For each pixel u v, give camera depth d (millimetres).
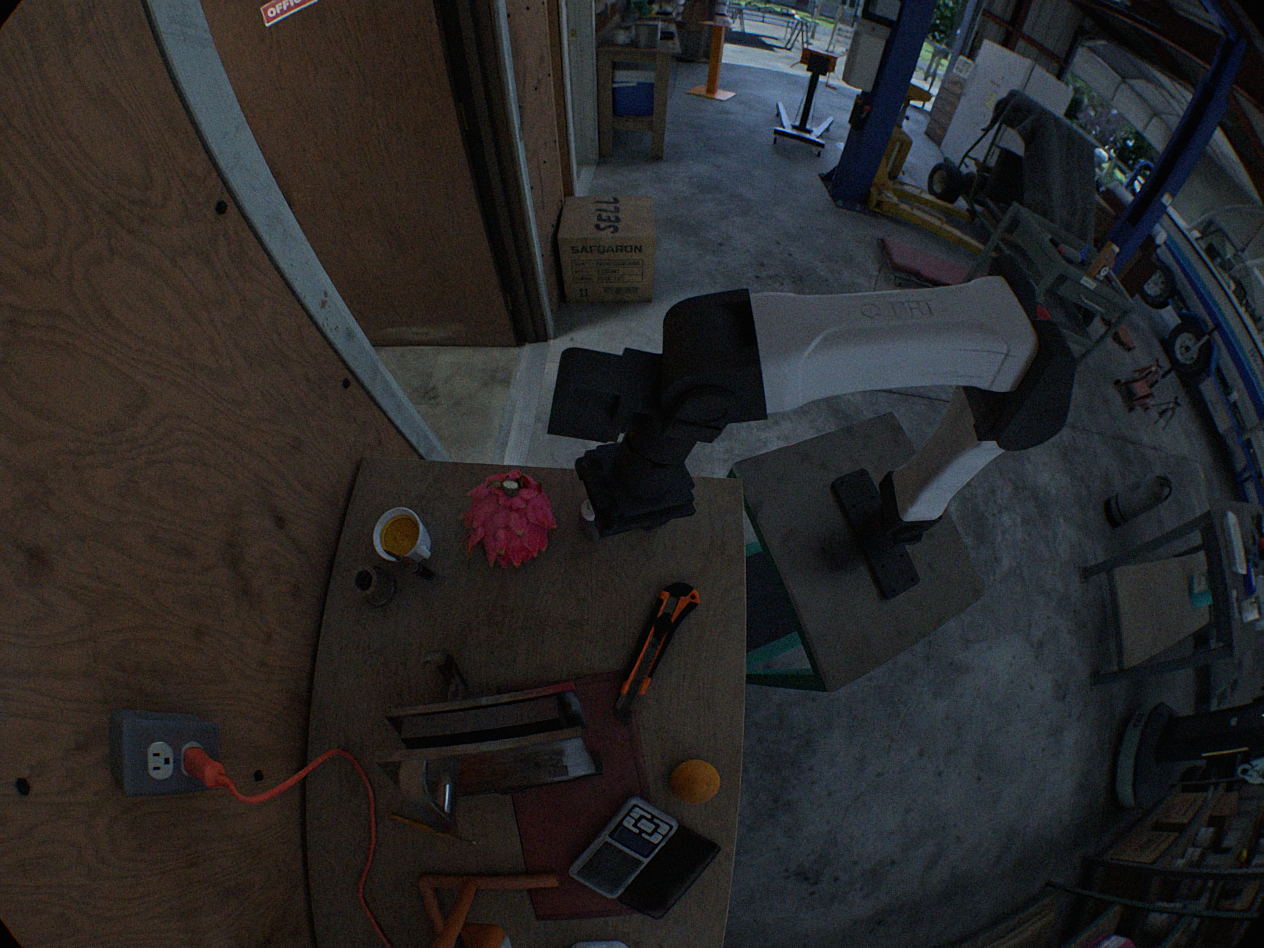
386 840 336
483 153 1016
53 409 111
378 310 1593
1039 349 174
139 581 196
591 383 285
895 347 211
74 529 133
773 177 2580
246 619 327
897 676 1235
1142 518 1464
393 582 465
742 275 2040
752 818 1053
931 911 790
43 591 96
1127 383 1880
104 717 126
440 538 501
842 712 1194
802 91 3929
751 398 255
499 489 424
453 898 311
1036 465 1604
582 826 363
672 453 334
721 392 245
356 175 999
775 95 3689
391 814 347
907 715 1171
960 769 1056
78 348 126
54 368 106
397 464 543
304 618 427
